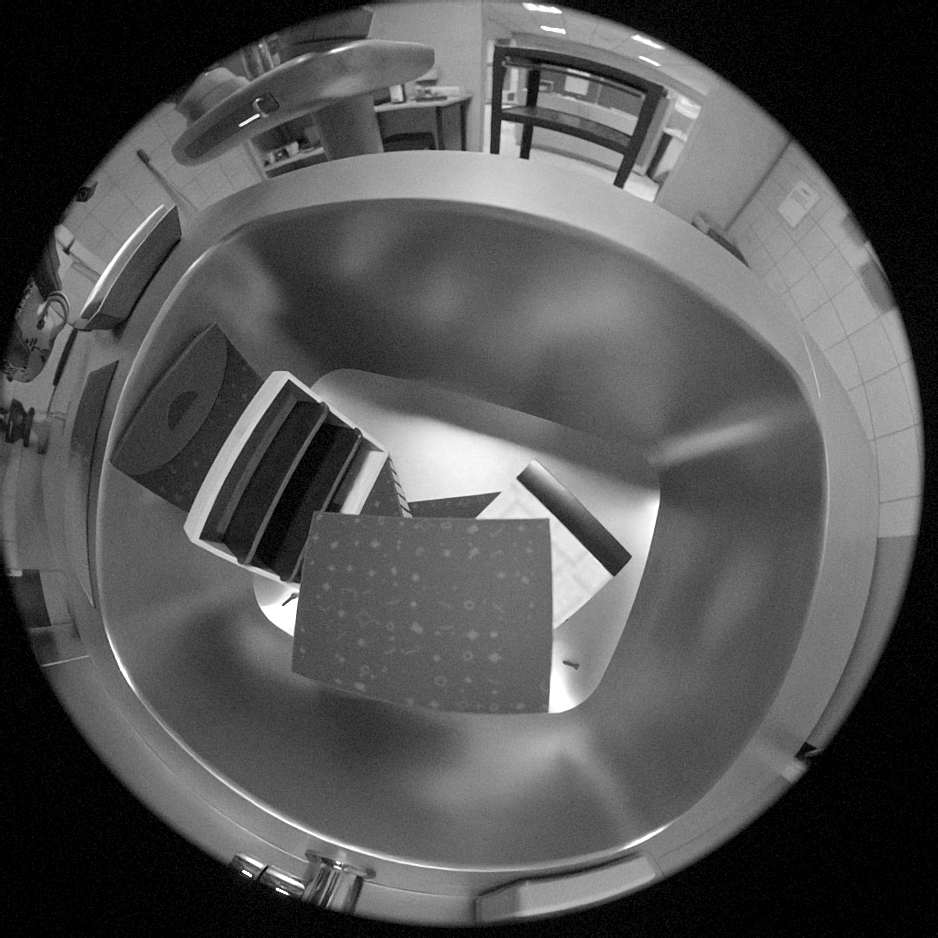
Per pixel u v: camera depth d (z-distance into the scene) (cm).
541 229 8.5
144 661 6.8
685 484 20.6
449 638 12.7
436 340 19.3
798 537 7.3
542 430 25.4
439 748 14.1
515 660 11.7
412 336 19.6
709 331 9.0
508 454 25.6
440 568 14.6
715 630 11.5
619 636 21.4
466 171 9.0
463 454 25.7
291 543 17.3
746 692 5.9
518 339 16.5
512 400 24.5
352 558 15.4
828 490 5.5
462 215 8.8
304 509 18.5
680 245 8.0
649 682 14.9
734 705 6.1
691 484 19.8
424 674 11.8
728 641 9.8
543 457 25.4
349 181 9.2
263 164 78.6
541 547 14.5
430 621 13.2
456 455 25.7
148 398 9.1
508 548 14.8
